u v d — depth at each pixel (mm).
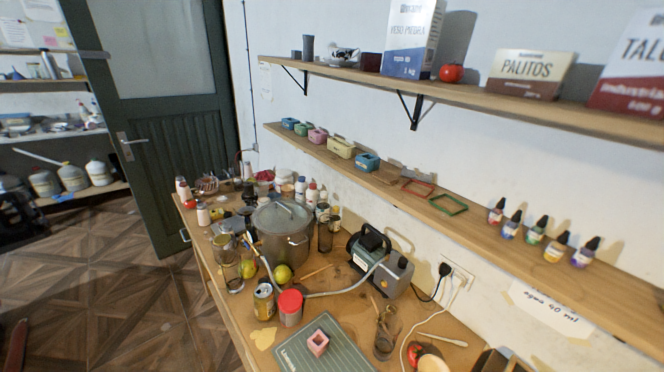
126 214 2490
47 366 1341
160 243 1967
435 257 861
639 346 379
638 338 378
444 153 734
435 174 775
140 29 1430
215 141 1993
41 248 2035
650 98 354
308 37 892
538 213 594
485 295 755
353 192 1111
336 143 917
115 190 2842
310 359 704
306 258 1022
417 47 593
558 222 569
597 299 435
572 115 367
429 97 724
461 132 681
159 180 1803
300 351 720
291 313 744
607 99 389
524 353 711
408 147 825
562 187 546
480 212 654
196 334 1544
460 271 790
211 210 1247
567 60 407
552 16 488
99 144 2700
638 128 323
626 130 331
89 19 1266
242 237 1121
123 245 2131
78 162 2649
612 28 436
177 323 1594
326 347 728
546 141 546
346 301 878
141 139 1624
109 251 2062
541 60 432
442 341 781
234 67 1761
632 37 356
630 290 459
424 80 624
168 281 1857
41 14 2105
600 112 379
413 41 596
